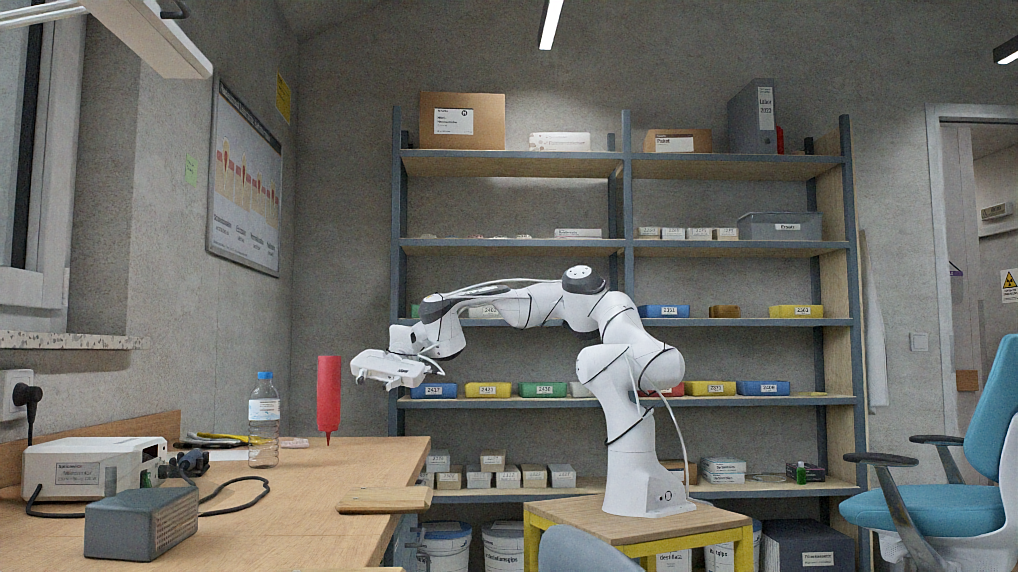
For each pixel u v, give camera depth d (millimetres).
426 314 1844
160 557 721
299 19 2846
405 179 2933
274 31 2632
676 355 1627
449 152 2646
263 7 2489
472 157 2681
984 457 1946
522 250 2791
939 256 3084
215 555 731
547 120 3053
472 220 2992
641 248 2745
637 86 3090
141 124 1574
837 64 3153
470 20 3078
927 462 2996
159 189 1670
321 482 1150
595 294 1874
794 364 3006
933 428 3012
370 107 3016
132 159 1547
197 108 1899
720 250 2803
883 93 3151
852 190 2720
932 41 3190
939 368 3040
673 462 2731
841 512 2215
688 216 3045
